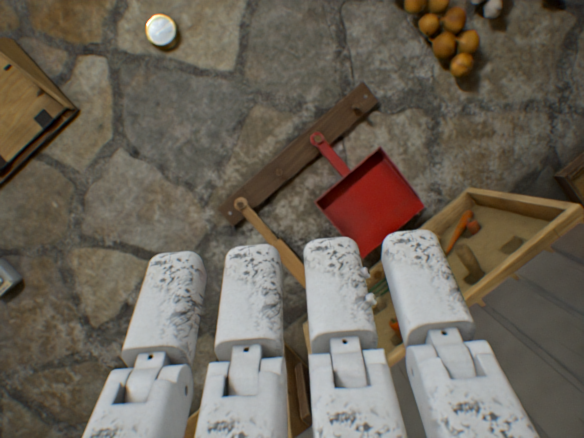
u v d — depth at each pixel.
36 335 1.161
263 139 1.107
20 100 1.024
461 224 1.030
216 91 1.079
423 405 0.073
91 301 1.156
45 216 1.111
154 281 0.096
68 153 1.086
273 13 1.051
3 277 1.087
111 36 1.045
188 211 1.129
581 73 1.120
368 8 1.065
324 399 0.069
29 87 1.020
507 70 1.108
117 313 1.167
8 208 1.101
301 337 1.204
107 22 1.039
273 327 0.085
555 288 0.484
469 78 1.105
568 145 1.152
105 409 0.072
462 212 1.112
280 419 0.069
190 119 1.087
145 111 1.078
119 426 0.068
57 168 1.092
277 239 1.077
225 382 0.076
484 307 0.568
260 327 0.084
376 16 1.069
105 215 1.117
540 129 1.139
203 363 1.203
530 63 1.108
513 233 0.869
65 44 1.042
